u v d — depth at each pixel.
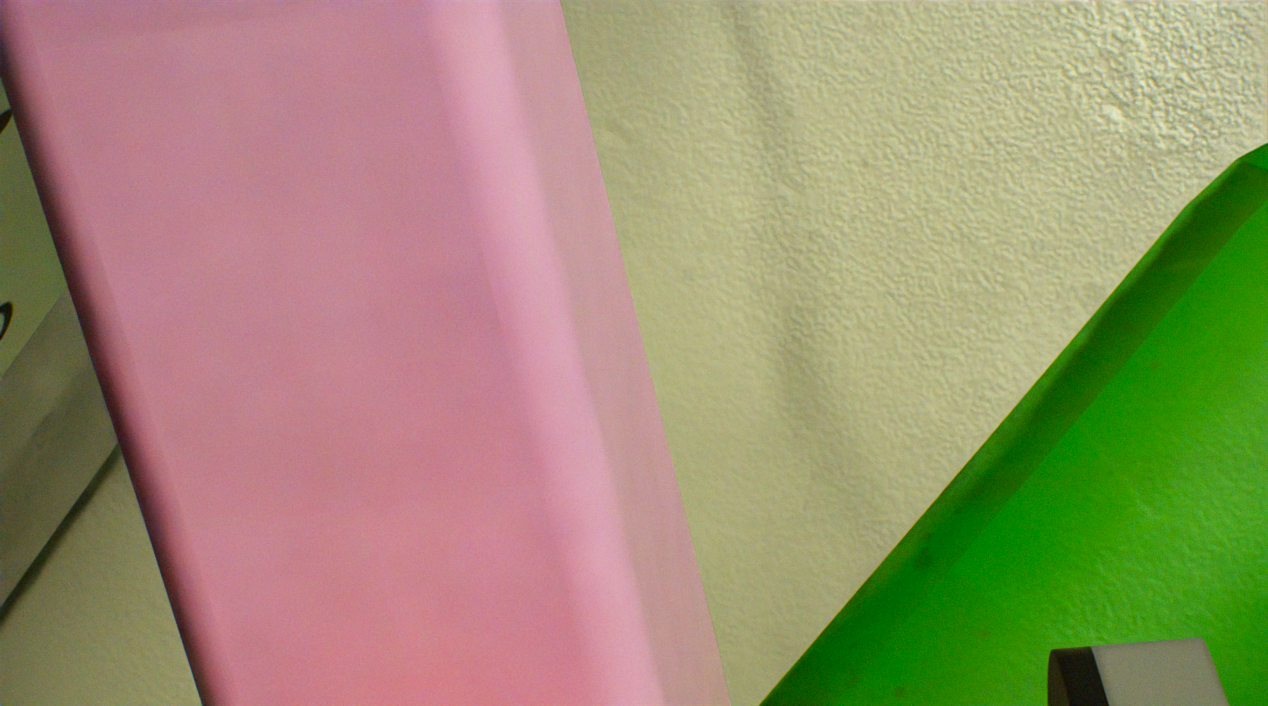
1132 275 0.208
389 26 0.121
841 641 0.203
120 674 0.256
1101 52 0.261
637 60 0.262
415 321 0.128
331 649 0.136
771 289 0.259
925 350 0.257
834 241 0.259
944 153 0.260
